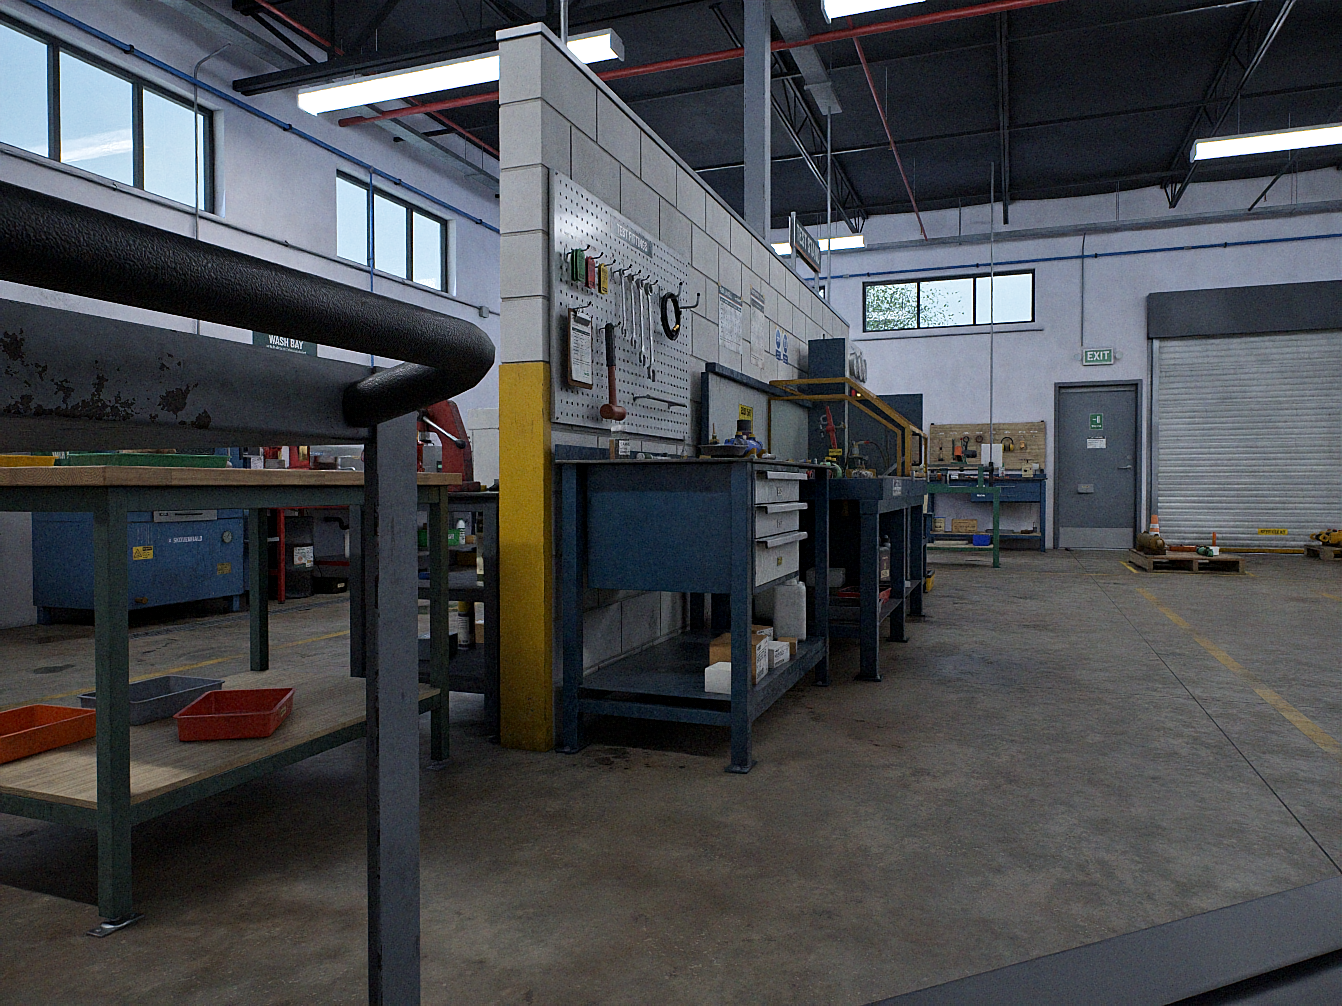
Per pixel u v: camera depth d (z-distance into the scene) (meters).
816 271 7.037
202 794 1.877
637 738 2.973
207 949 1.625
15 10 5.336
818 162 9.421
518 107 2.813
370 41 7.466
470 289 9.812
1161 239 11.193
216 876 1.928
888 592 4.636
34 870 1.960
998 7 5.922
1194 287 11.076
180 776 1.849
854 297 12.532
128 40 6.015
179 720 2.091
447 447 3.211
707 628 3.975
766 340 5.334
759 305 5.176
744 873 1.938
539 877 1.920
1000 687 3.709
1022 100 8.692
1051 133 9.480
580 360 2.910
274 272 0.269
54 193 5.556
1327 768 2.645
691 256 4.101
